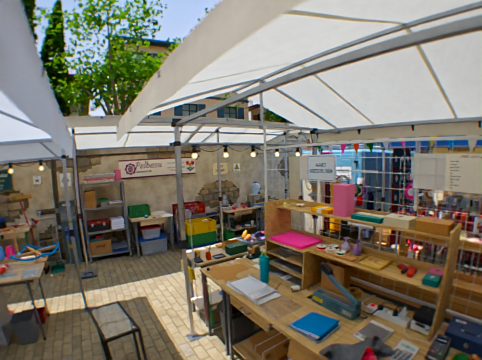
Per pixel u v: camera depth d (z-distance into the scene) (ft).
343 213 5.311
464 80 4.767
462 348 2.997
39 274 6.636
